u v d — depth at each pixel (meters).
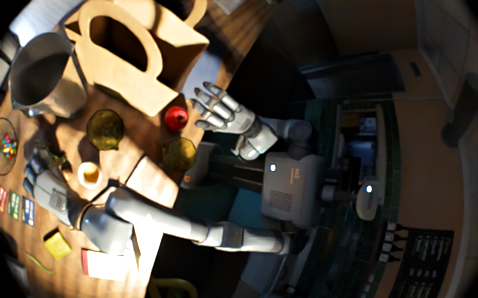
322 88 3.379
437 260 0.380
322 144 1.960
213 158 1.284
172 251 1.264
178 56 0.319
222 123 0.296
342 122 1.723
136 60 0.353
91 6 0.060
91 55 0.143
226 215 1.788
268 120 0.691
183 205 1.391
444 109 0.781
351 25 1.703
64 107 0.151
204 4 0.177
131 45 0.287
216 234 0.376
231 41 0.623
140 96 0.277
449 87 0.656
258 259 1.198
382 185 1.109
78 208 0.142
